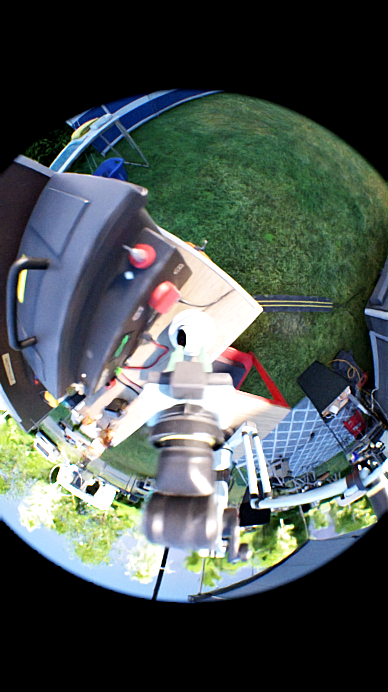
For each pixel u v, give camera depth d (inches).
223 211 28.06
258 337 40.41
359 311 28.25
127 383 16.47
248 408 17.91
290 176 15.85
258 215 26.69
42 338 4.46
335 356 37.36
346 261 23.75
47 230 2.40
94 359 6.69
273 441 58.07
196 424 3.48
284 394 46.50
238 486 94.65
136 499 88.58
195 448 3.17
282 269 31.87
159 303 6.76
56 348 4.44
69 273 3.15
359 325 30.41
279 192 20.95
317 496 2.24
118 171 17.94
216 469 13.73
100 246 3.16
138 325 7.87
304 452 62.47
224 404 4.48
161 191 26.49
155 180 24.44
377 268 18.04
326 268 27.76
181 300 9.36
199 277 11.05
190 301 11.91
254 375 44.46
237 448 22.16
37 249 2.82
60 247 2.70
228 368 34.81
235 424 19.44
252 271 33.90
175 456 2.94
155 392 4.92
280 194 21.15
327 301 31.33
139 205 2.86
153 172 22.93
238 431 16.03
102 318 5.71
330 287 29.68
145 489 98.01
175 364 5.18
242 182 21.99
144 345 14.10
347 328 32.53
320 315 33.61
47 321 4.01
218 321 12.20
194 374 4.70
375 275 19.72
